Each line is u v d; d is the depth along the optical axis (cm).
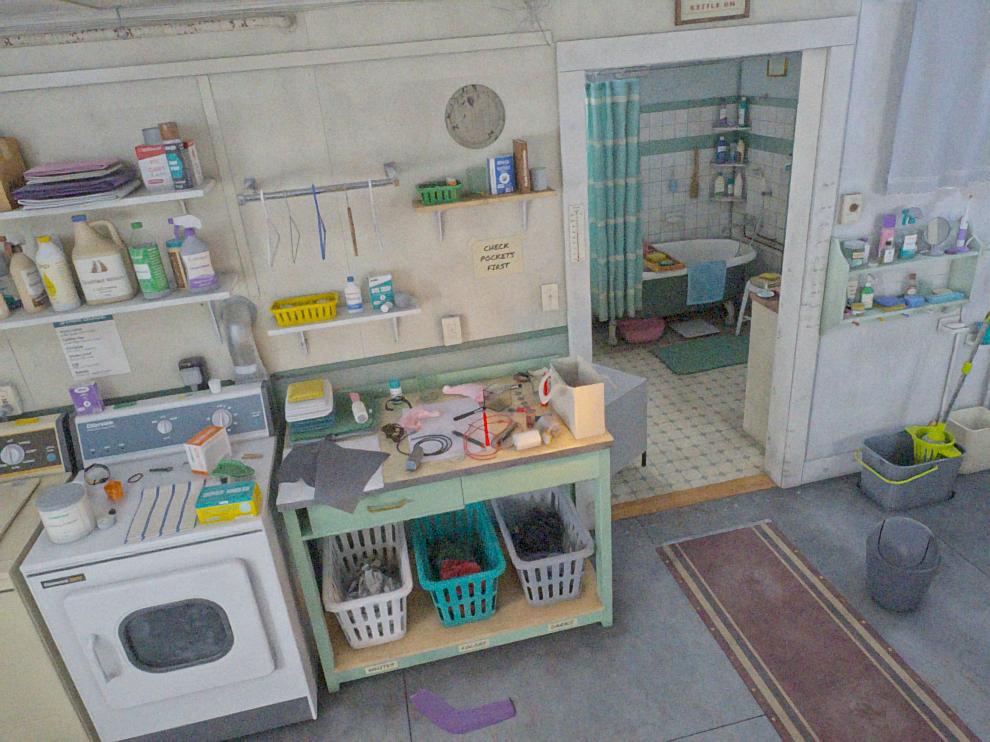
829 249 303.2
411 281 268.7
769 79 505.3
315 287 261.3
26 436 242.6
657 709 243.0
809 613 276.4
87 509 210.0
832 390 336.8
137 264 224.4
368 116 241.9
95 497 229.4
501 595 284.0
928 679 245.2
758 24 257.4
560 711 245.4
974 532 312.1
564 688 254.0
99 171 209.0
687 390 458.3
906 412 353.2
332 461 238.5
